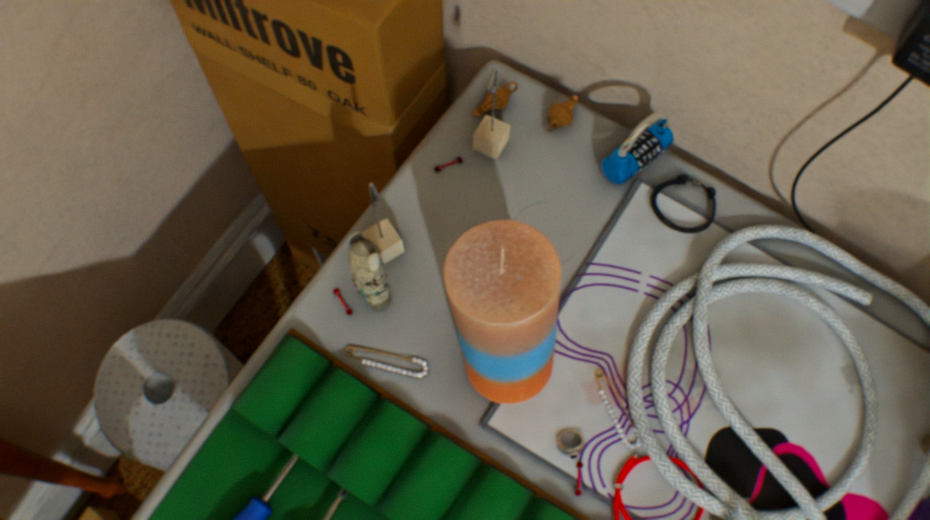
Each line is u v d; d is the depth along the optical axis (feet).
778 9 1.667
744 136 2.118
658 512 1.791
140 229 3.386
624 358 1.952
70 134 2.645
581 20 2.120
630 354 1.928
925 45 1.320
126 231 3.293
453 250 1.460
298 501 1.791
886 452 1.849
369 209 2.138
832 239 2.247
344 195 3.183
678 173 2.197
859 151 1.876
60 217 2.830
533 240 1.458
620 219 2.117
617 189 2.170
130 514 3.998
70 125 2.620
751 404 1.904
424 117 2.635
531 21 2.254
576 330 1.982
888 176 1.879
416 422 1.836
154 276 3.699
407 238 2.095
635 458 1.835
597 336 1.976
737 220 2.138
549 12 2.171
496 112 2.271
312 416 1.820
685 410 1.897
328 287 2.032
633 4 1.945
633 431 1.867
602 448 1.856
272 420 1.823
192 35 2.615
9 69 2.211
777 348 1.967
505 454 1.860
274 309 4.530
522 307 1.396
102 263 3.245
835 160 1.962
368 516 1.781
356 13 1.969
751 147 2.139
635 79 2.201
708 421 1.885
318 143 2.849
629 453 1.851
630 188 2.173
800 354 1.961
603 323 1.991
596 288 2.031
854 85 1.708
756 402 1.906
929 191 1.821
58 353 3.255
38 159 2.555
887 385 1.925
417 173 2.180
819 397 1.912
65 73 2.457
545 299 1.400
